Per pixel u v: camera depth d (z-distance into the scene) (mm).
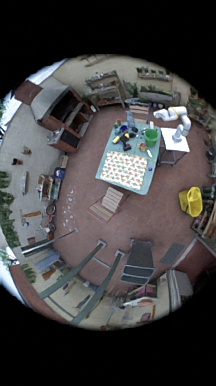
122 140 774
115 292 1683
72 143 2111
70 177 2511
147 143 801
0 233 1794
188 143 960
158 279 1063
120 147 1025
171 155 1233
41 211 2583
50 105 877
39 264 1115
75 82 821
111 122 1857
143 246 1253
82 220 2272
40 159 1956
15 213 1529
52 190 2681
